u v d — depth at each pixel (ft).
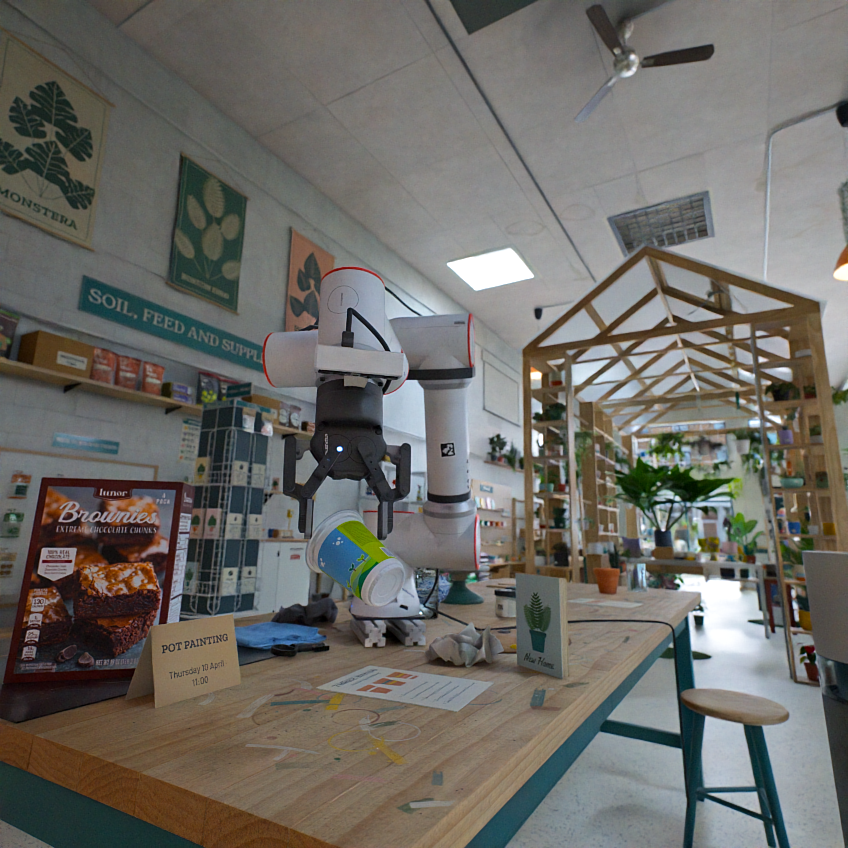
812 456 15.515
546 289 32.278
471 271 32.640
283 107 19.022
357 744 1.869
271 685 2.552
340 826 1.358
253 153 20.479
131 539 2.752
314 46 16.659
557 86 17.885
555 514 17.073
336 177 22.604
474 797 1.556
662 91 18.044
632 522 30.842
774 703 6.070
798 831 6.500
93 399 14.662
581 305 17.767
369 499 23.620
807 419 15.738
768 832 6.148
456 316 3.592
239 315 19.177
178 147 17.684
